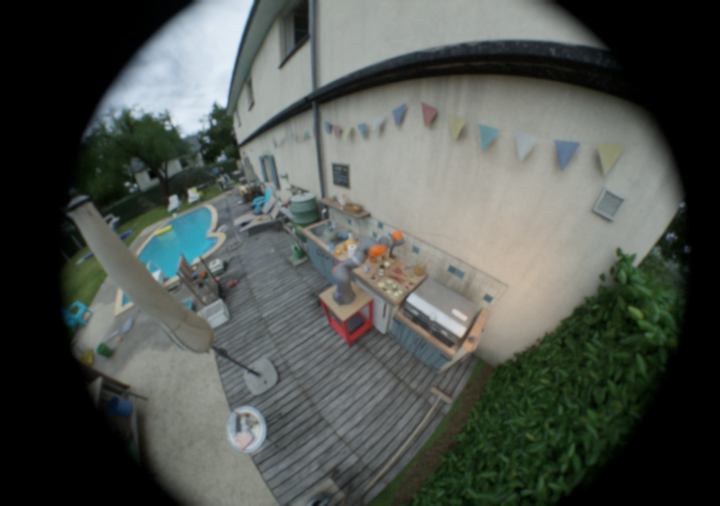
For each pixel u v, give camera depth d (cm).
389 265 214.2
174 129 696.2
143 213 850.4
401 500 74.0
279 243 408.6
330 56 135.1
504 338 155.6
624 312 40.5
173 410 97.6
